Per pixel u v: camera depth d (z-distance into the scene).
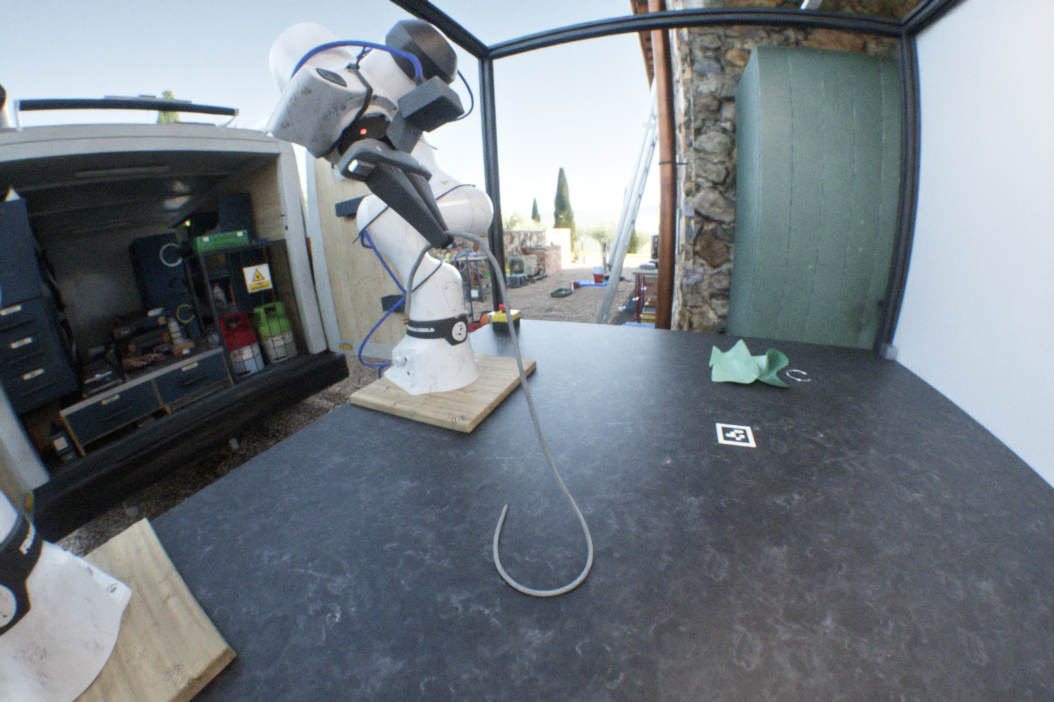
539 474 0.438
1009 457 0.273
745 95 0.876
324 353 2.265
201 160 1.405
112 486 0.868
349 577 0.283
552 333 1.033
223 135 1.232
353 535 0.337
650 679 0.189
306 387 1.869
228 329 1.726
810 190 0.771
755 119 0.803
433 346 0.628
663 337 0.950
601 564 0.299
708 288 1.391
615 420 0.552
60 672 0.083
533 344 0.944
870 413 0.475
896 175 0.633
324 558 0.302
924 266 0.559
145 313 2.564
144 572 0.219
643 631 0.228
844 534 0.271
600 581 0.281
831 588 0.220
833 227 0.777
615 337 0.968
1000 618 0.116
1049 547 0.133
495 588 0.280
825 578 0.232
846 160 0.690
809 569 0.246
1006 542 0.172
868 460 0.367
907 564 0.211
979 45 0.230
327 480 0.426
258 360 1.774
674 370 0.727
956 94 0.338
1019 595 0.119
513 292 6.917
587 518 0.359
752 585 0.248
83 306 1.946
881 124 0.601
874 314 0.796
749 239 0.994
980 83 0.266
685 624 0.227
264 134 1.582
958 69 0.306
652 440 0.490
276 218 1.823
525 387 0.311
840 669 0.153
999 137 0.266
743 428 0.492
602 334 1.001
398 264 0.577
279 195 1.723
